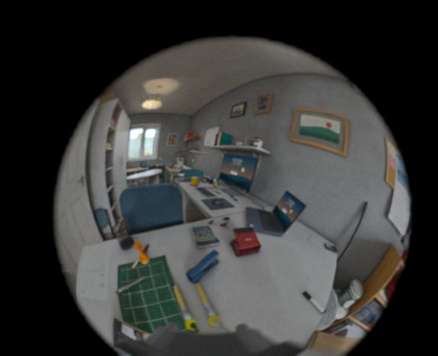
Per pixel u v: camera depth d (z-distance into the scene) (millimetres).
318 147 595
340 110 266
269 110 788
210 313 211
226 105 1241
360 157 328
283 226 649
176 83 679
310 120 538
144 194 447
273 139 896
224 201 940
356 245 460
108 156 755
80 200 320
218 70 514
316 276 367
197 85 865
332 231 645
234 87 957
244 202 1014
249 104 944
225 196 1068
